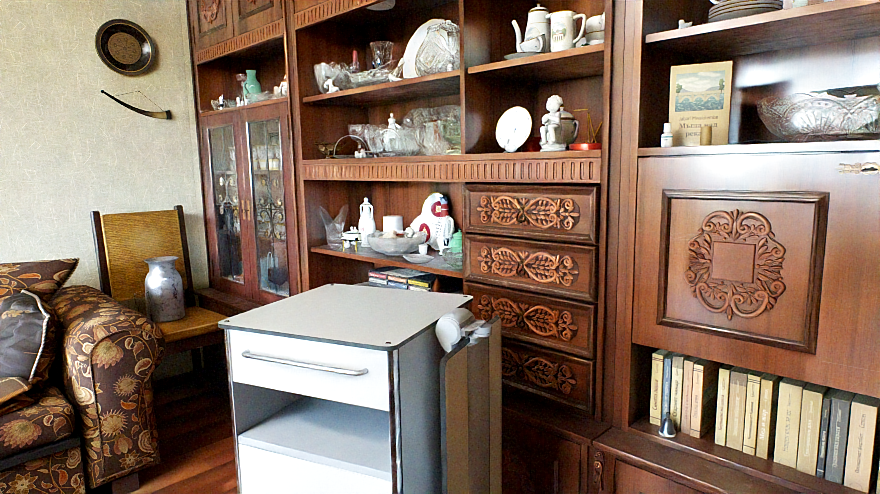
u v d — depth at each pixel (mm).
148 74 2876
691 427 1318
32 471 1839
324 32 2306
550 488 1486
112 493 2048
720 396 1263
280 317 1247
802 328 1078
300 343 1145
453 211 2200
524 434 1528
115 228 2716
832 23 1094
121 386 1981
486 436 1229
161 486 2128
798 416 1158
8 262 2535
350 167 2058
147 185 2922
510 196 1539
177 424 2643
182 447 2423
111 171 2797
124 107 2812
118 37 2752
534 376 1554
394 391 1065
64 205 2668
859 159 984
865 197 985
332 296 1439
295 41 2218
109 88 2757
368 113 2504
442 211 2041
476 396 1166
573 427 1407
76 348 1914
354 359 1094
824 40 1252
